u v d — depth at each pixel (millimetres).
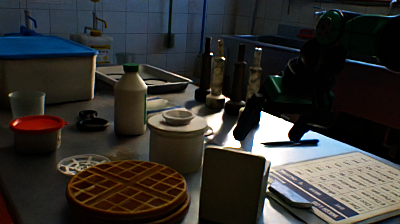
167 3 3480
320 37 397
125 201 552
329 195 671
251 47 2936
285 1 3402
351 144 2780
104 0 3164
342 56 414
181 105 1160
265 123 1046
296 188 688
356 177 747
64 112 1028
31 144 756
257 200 544
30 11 2617
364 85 2260
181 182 617
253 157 527
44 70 1039
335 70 419
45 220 557
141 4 3349
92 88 1142
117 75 1484
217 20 3835
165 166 669
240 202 554
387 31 316
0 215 1926
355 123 3009
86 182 599
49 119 824
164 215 551
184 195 586
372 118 2248
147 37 3480
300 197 640
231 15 3908
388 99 2155
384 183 729
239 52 1053
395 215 625
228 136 932
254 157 526
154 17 3455
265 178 565
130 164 671
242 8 3853
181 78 1380
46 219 559
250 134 956
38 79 1038
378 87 2192
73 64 1079
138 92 861
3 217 1912
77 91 1116
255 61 991
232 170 543
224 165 545
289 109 460
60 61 1055
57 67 1056
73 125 938
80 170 693
